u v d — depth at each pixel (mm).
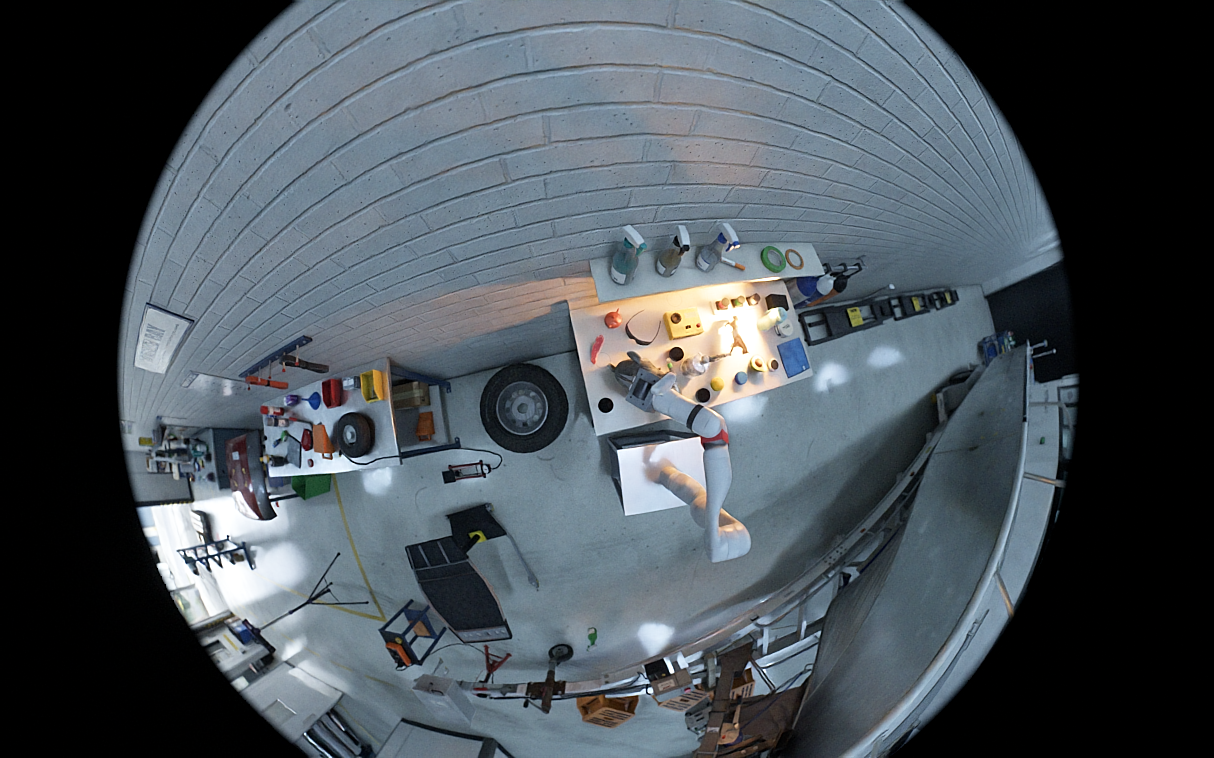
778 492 2160
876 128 329
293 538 1847
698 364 1222
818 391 2307
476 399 2213
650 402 832
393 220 520
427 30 146
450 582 1324
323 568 1833
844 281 1379
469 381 2232
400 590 1895
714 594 2005
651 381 839
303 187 287
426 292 898
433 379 1938
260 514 1164
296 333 749
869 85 209
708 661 1302
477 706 1639
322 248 473
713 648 1405
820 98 308
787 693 813
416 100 263
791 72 264
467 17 151
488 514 1981
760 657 1413
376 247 579
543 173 546
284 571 1719
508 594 1967
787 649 1384
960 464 870
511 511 2091
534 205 649
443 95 277
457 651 1807
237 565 1500
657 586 2019
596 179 602
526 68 277
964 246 936
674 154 543
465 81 267
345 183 348
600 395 1346
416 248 657
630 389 878
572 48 253
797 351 1399
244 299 415
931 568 570
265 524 1810
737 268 1014
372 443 1268
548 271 1013
